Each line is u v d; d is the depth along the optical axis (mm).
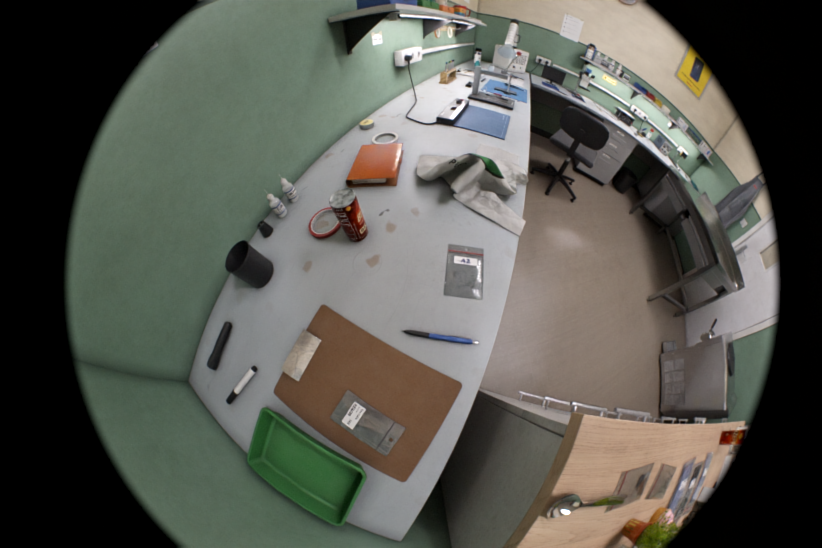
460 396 334
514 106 804
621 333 1109
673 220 1203
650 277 1285
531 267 1317
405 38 564
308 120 470
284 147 447
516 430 322
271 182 467
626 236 1462
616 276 1290
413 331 372
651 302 1188
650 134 1026
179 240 252
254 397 317
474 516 240
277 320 385
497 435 382
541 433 247
